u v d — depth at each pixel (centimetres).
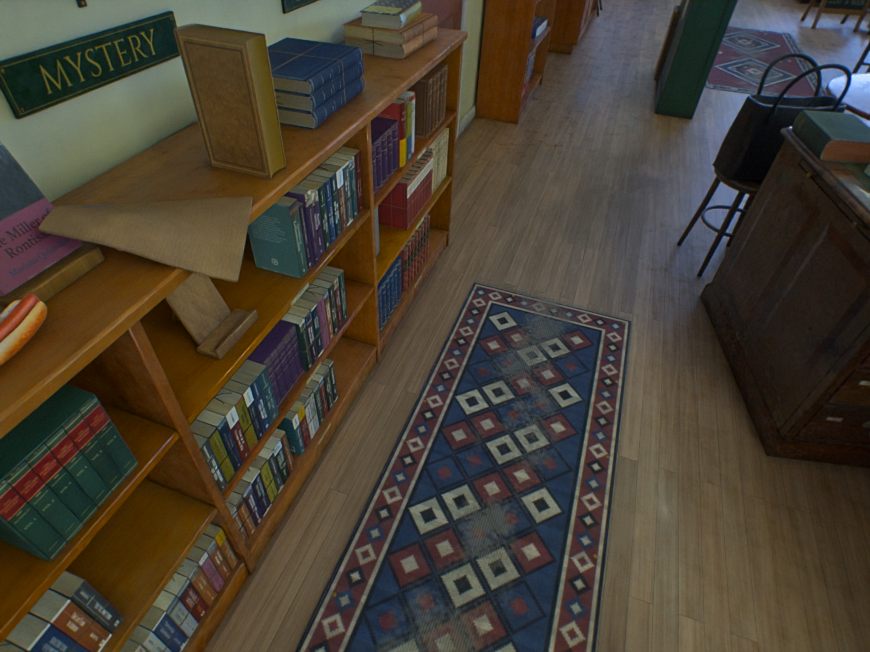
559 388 190.1
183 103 120.9
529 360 200.0
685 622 133.8
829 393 150.9
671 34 430.9
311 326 137.5
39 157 93.0
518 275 240.2
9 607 71.5
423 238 219.1
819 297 155.4
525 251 254.7
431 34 176.9
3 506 66.3
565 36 496.3
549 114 388.0
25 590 73.1
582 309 223.9
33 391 62.9
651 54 515.1
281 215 115.9
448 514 152.9
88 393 75.9
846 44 565.9
